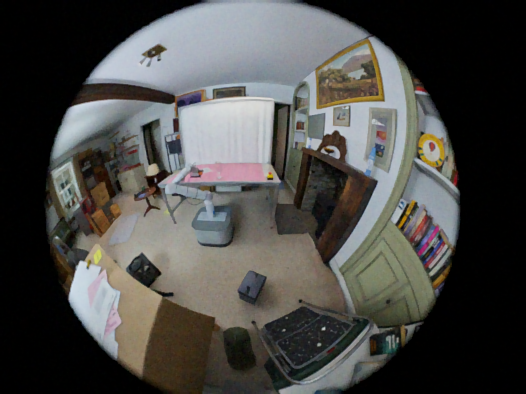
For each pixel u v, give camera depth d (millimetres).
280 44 453
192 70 908
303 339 302
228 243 1376
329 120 1024
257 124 1590
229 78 1463
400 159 306
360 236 731
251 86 1778
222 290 920
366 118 499
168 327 131
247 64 985
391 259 364
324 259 1091
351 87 468
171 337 119
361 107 496
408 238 269
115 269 157
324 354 155
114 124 1332
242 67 1076
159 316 124
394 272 299
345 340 165
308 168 1634
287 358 201
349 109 633
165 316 141
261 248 1368
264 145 1780
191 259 1176
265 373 230
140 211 1858
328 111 984
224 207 1550
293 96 1864
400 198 355
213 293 883
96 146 1246
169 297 746
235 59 826
